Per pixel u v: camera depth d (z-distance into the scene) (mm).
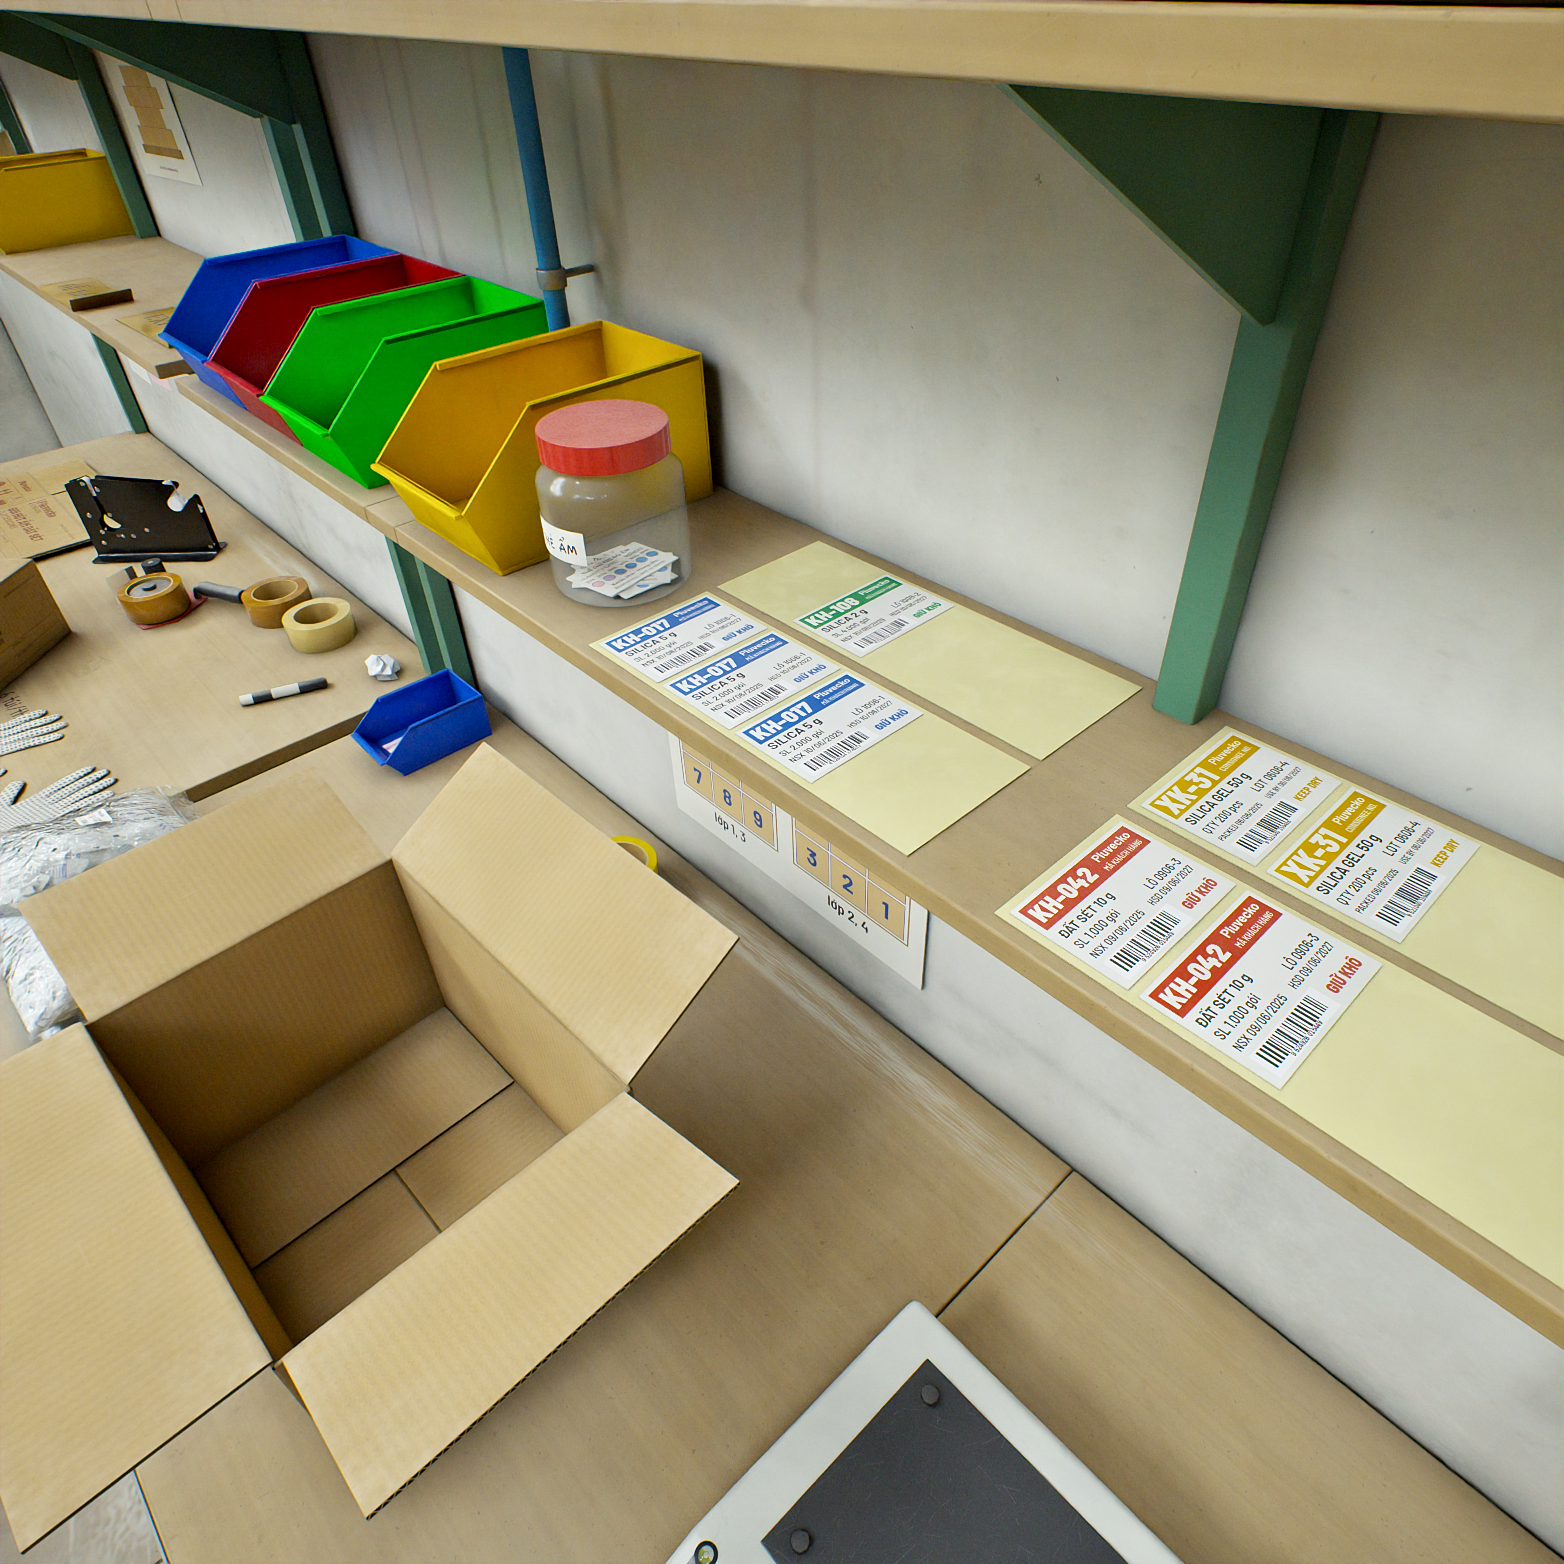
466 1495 834
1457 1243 397
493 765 1061
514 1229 740
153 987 938
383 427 963
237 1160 1059
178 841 1025
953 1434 772
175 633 1910
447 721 1569
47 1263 734
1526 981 492
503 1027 1054
